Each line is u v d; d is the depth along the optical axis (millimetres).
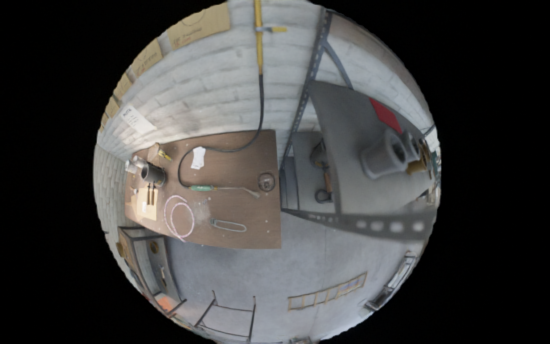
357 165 243
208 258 1202
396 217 78
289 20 129
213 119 570
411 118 331
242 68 316
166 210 546
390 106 355
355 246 1216
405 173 236
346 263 1148
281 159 1182
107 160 441
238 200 573
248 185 594
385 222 95
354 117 289
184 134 654
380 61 152
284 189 1348
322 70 310
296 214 610
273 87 408
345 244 1239
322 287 1057
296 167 621
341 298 929
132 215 510
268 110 549
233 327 736
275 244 513
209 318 776
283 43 222
